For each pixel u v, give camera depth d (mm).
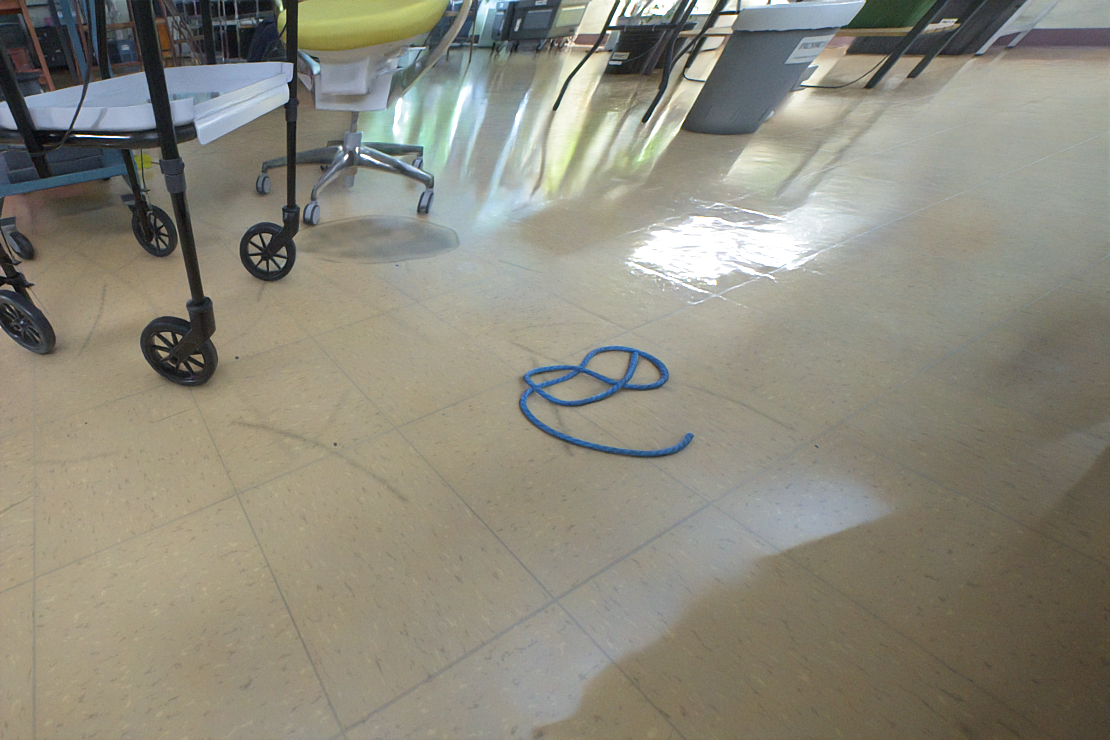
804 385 668
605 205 1273
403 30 991
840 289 858
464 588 474
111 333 927
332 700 405
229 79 777
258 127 2569
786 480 546
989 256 911
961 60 2595
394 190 1513
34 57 8062
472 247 1122
